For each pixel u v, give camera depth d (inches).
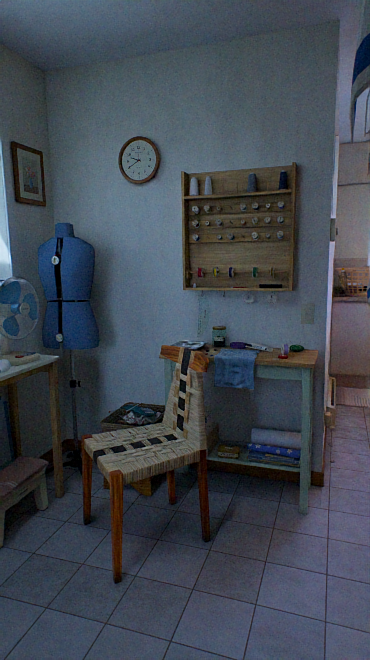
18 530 87.46
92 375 117.37
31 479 89.19
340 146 181.46
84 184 109.77
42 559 78.96
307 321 97.61
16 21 86.73
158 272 107.12
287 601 68.68
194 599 69.22
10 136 98.38
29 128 104.17
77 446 109.78
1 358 87.60
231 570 75.36
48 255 100.91
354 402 159.66
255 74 93.68
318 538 83.59
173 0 80.05
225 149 97.83
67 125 108.82
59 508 94.71
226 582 72.66
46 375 113.20
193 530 86.29
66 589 71.77
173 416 87.93
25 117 102.79
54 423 96.07
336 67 88.84
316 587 71.49
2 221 97.88
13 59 98.78
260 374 89.84
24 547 82.32
